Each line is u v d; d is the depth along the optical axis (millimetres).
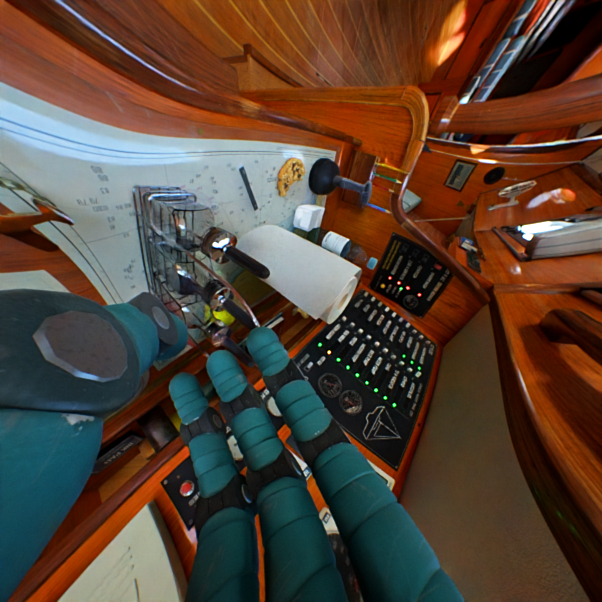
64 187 158
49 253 170
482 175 1602
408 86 363
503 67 2073
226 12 666
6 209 148
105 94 153
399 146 437
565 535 158
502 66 2071
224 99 195
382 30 1274
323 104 482
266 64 584
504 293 456
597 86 282
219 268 396
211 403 625
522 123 313
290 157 365
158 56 151
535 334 314
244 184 320
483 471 219
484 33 2050
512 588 168
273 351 87
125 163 177
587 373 241
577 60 2520
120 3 155
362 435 389
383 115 418
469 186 1704
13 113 136
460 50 2142
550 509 167
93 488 395
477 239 953
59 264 178
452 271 511
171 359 410
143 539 205
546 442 189
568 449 185
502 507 189
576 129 1819
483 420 267
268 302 633
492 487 203
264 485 57
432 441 358
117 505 226
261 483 57
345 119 473
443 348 646
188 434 72
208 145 233
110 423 336
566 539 157
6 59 131
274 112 251
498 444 223
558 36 2454
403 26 1428
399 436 401
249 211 373
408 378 516
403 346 591
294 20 832
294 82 687
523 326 339
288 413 73
